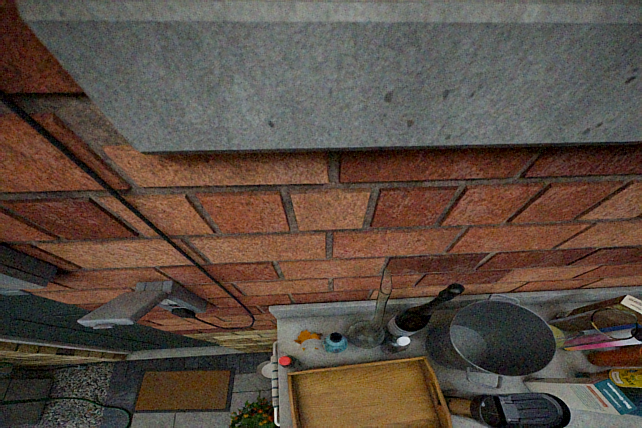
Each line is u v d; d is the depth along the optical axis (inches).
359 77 5.22
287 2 4.18
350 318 26.30
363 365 22.60
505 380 24.09
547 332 19.00
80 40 4.39
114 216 10.13
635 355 20.94
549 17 4.52
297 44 4.63
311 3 4.21
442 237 13.22
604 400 17.39
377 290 21.11
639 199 11.12
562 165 8.88
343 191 9.47
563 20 4.56
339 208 10.34
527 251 15.87
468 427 22.33
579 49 5.00
